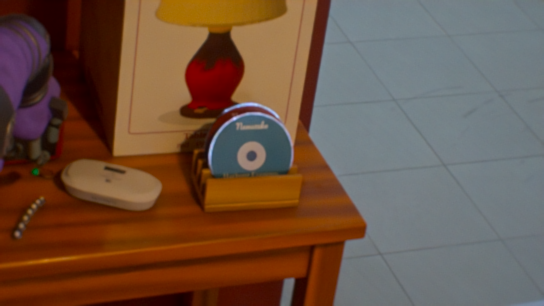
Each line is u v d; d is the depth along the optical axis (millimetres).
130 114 2032
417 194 3453
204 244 1924
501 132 3742
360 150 3583
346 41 4045
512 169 3600
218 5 1974
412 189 3468
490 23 4251
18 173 1997
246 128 1973
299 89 2093
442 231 3338
